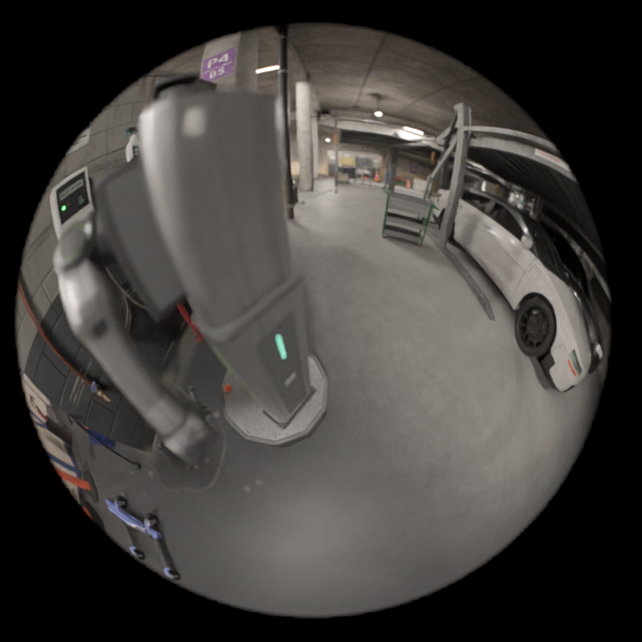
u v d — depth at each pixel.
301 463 0.834
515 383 0.955
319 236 2.727
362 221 3.306
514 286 1.296
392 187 6.270
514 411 0.788
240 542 0.425
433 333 1.422
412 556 0.273
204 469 0.746
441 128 4.864
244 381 0.397
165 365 1.062
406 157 10.712
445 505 0.506
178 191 0.128
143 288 0.221
